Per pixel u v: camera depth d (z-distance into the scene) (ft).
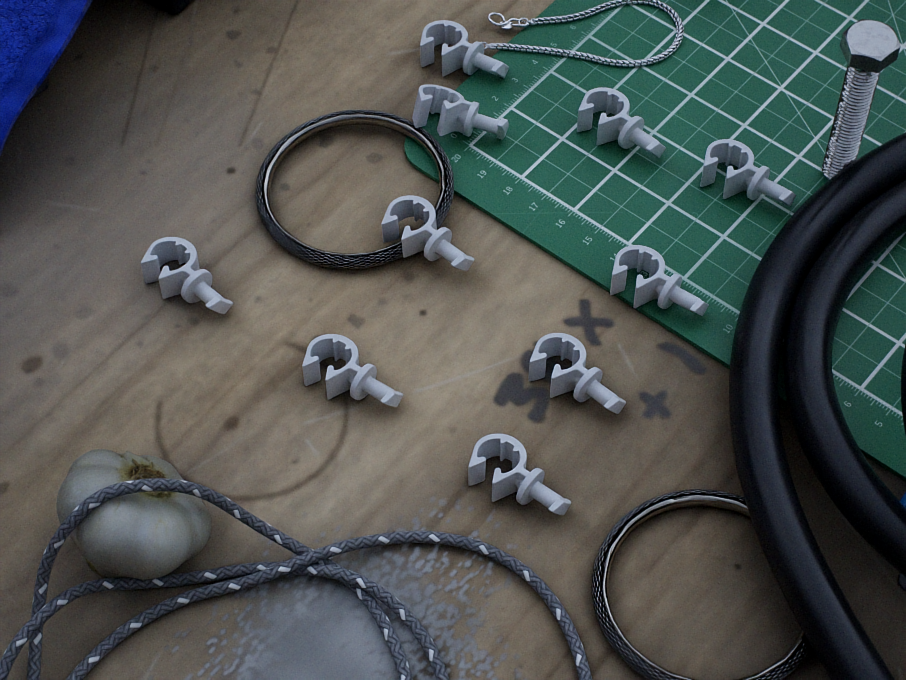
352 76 2.387
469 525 1.999
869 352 2.121
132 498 1.876
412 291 2.184
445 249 2.172
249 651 1.913
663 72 2.378
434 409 2.087
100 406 2.090
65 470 2.041
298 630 1.924
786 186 2.266
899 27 2.424
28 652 1.885
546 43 2.409
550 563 1.972
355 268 2.193
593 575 1.947
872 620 1.932
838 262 2.127
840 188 2.192
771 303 2.094
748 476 1.962
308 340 2.143
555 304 2.172
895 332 2.138
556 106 2.344
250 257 2.214
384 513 2.008
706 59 2.391
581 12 2.430
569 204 2.250
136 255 2.216
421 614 1.934
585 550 1.981
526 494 1.990
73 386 2.106
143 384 2.107
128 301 2.176
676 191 2.262
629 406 2.089
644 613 1.937
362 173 2.291
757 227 2.229
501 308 2.169
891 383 2.096
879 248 2.165
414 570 1.964
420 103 2.272
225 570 1.949
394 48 2.416
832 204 2.179
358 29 2.436
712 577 1.962
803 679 1.893
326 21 2.445
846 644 1.838
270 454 2.052
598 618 1.918
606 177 2.275
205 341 2.142
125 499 1.870
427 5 2.462
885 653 1.910
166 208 2.259
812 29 2.423
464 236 2.232
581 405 2.089
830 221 2.172
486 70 2.361
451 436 2.066
